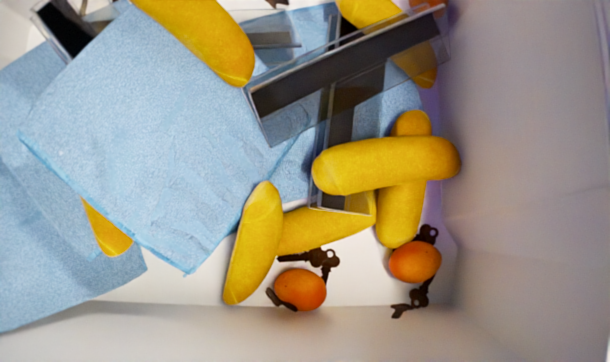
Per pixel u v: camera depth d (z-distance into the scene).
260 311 0.476
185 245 0.397
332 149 0.420
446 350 0.349
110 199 0.359
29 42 0.507
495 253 0.399
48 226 0.402
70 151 0.340
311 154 0.475
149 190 0.376
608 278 0.234
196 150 0.397
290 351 0.357
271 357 0.343
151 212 0.378
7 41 0.466
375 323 0.431
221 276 0.498
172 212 0.388
